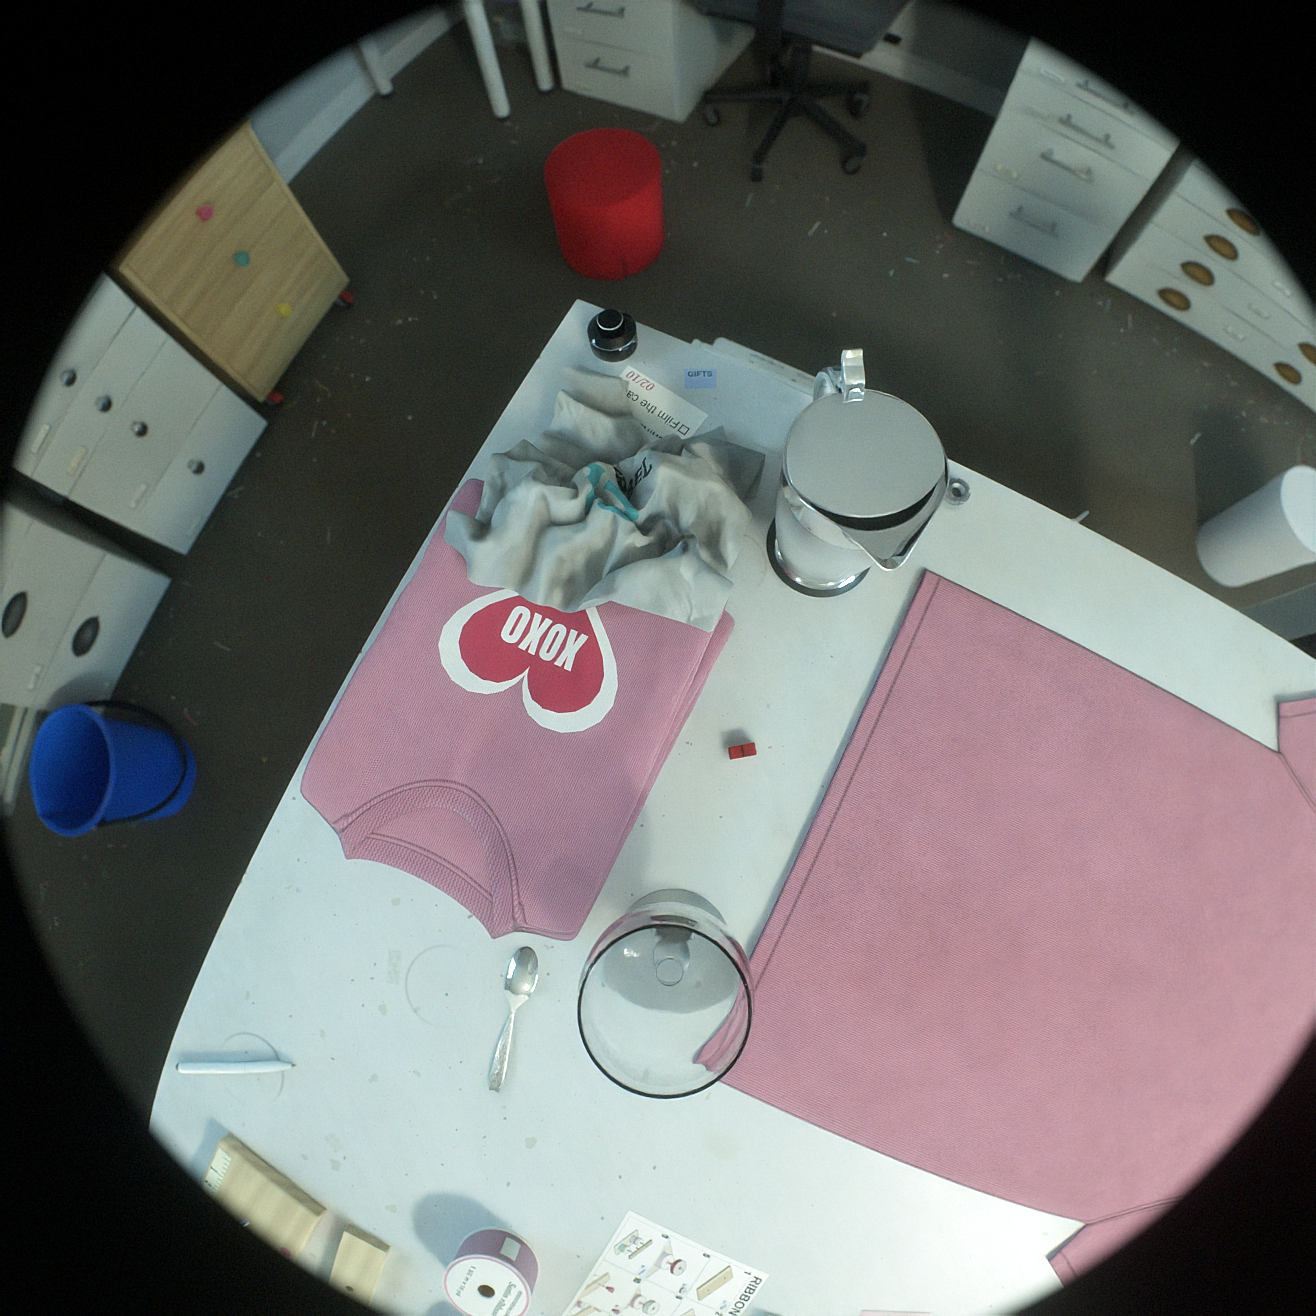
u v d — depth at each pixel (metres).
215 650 1.386
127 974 1.252
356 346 1.526
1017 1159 0.491
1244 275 1.261
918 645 0.569
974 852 0.538
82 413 0.971
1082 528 0.596
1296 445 1.497
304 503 1.449
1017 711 0.560
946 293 1.557
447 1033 0.514
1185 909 0.528
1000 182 1.368
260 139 1.457
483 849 0.516
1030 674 0.566
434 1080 0.507
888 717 0.558
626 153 1.358
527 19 1.421
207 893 1.290
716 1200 0.491
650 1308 0.471
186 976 1.256
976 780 0.549
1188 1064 0.503
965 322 1.541
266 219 1.170
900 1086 0.504
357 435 1.480
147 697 1.366
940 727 0.557
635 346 0.620
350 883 0.536
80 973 1.246
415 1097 0.504
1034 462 1.473
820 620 0.578
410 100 1.695
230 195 1.053
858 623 0.578
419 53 1.746
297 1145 0.493
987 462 1.471
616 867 0.540
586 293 1.550
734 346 0.997
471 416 1.488
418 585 0.543
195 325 1.151
